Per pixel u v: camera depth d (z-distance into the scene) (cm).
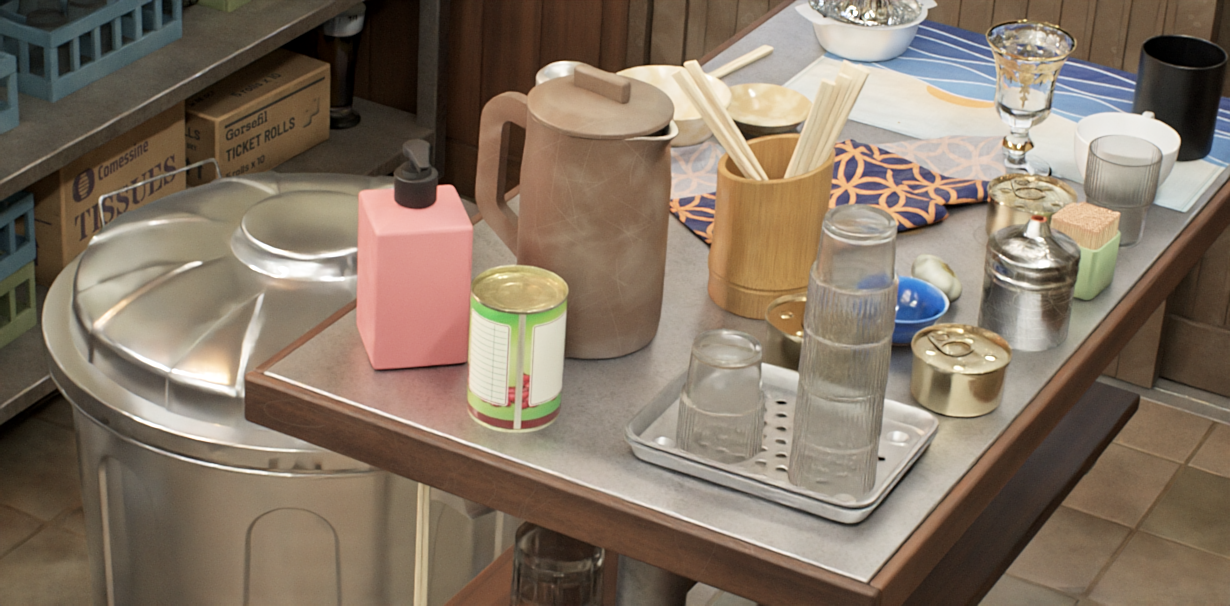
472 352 217.1
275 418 223.8
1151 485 391.5
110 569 285.0
